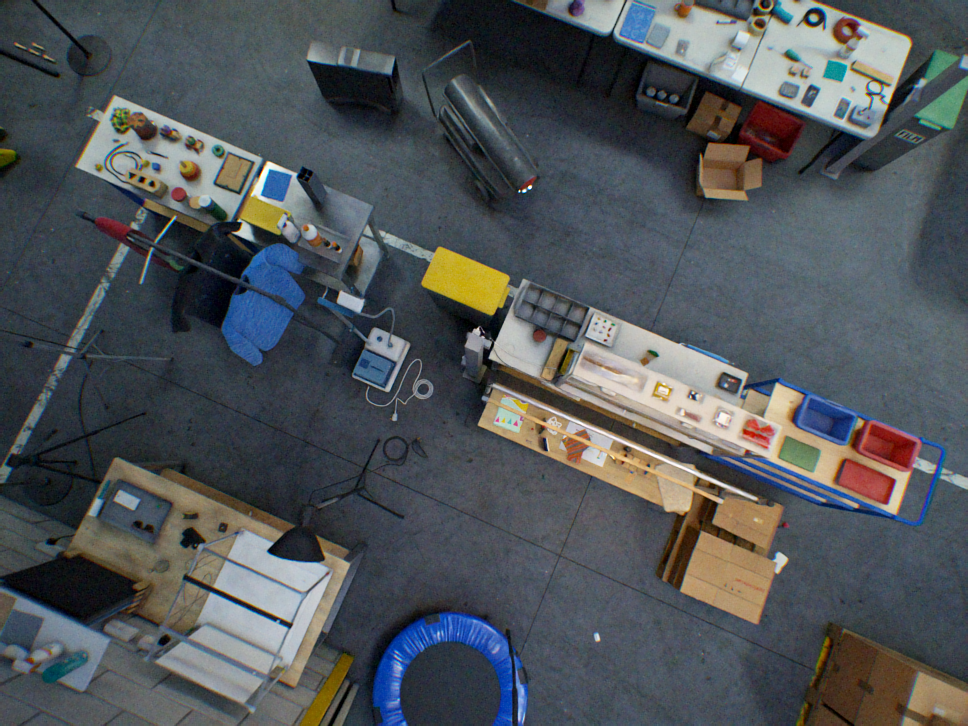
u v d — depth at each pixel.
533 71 4.791
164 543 3.571
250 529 3.581
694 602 4.273
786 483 4.181
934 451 4.406
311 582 3.529
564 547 4.322
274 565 3.541
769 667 4.217
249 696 3.002
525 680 3.965
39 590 3.042
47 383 4.478
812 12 4.027
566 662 4.222
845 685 3.898
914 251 4.598
